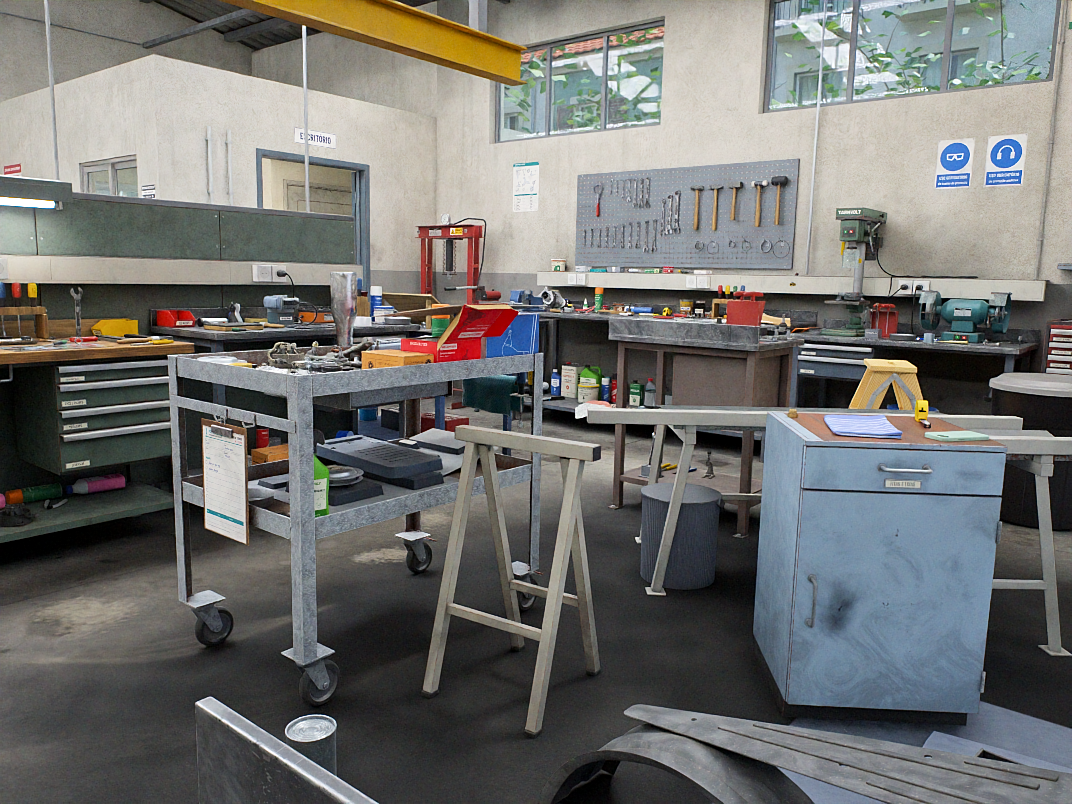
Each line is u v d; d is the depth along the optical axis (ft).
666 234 20.912
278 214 14.513
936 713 7.281
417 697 7.559
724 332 12.207
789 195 18.803
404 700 7.500
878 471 6.829
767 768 5.336
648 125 21.292
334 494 7.935
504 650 8.545
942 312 15.987
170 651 8.356
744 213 19.533
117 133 20.301
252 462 13.397
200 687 7.651
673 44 20.325
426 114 25.959
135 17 28.139
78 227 12.002
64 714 7.139
